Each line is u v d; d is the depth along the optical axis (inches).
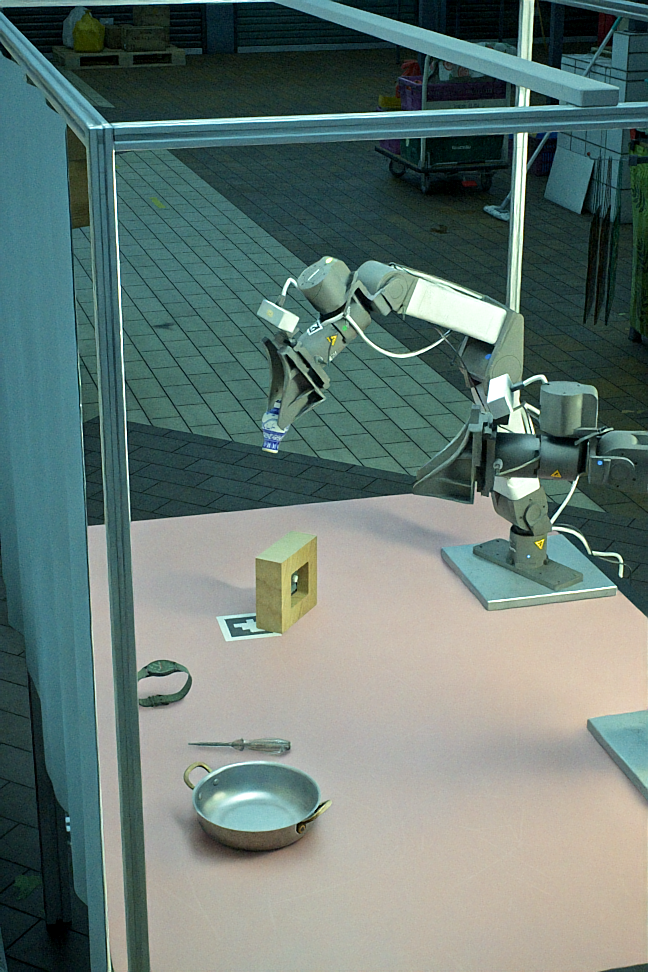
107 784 82.09
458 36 638.72
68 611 67.18
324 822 78.88
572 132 374.99
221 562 107.95
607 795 81.18
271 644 96.71
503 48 375.71
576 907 72.51
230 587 104.26
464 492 79.62
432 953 69.46
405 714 88.83
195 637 97.57
